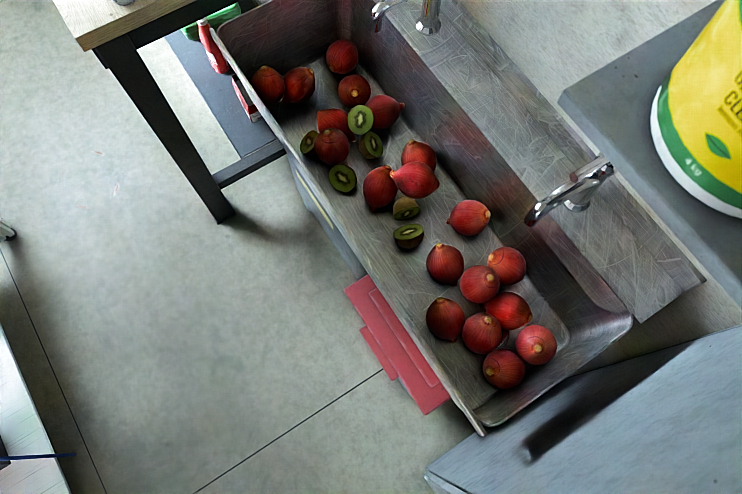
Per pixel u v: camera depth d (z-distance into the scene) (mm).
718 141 399
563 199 752
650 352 974
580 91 497
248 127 1675
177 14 1039
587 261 843
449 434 1564
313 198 1480
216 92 1718
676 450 470
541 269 969
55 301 1689
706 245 446
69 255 1742
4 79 1973
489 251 1043
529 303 1008
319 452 1544
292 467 1530
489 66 961
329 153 1019
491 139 915
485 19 915
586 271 858
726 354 649
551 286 968
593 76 503
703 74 396
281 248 1757
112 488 1507
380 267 1030
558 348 979
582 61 767
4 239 1734
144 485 1510
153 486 1509
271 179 1843
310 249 1756
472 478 939
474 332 911
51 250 1747
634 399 730
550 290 977
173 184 1833
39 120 1915
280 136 917
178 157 1382
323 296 1702
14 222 1780
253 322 1672
